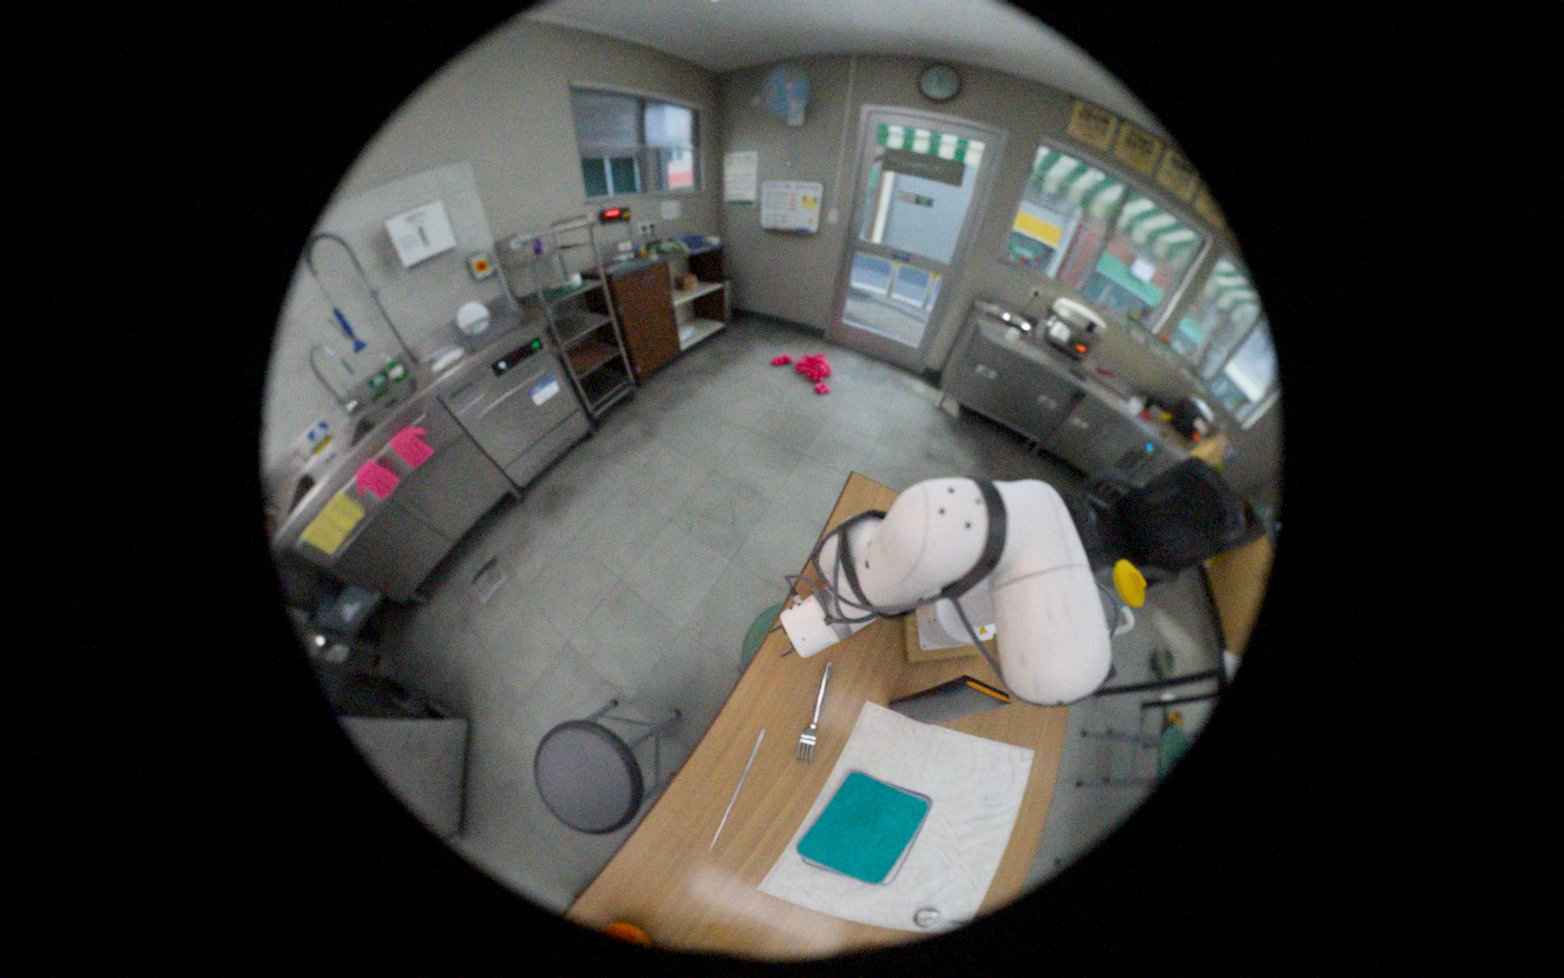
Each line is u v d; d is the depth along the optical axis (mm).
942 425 2024
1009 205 1185
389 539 594
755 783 265
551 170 941
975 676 369
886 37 604
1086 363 1327
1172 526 553
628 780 369
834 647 425
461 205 652
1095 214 846
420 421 647
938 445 1866
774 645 426
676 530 1342
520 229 1020
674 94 1129
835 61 916
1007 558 147
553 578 1087
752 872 155
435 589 871
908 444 1850
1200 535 400
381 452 512
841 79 1021
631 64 748
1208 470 414
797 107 1277
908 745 299
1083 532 827
